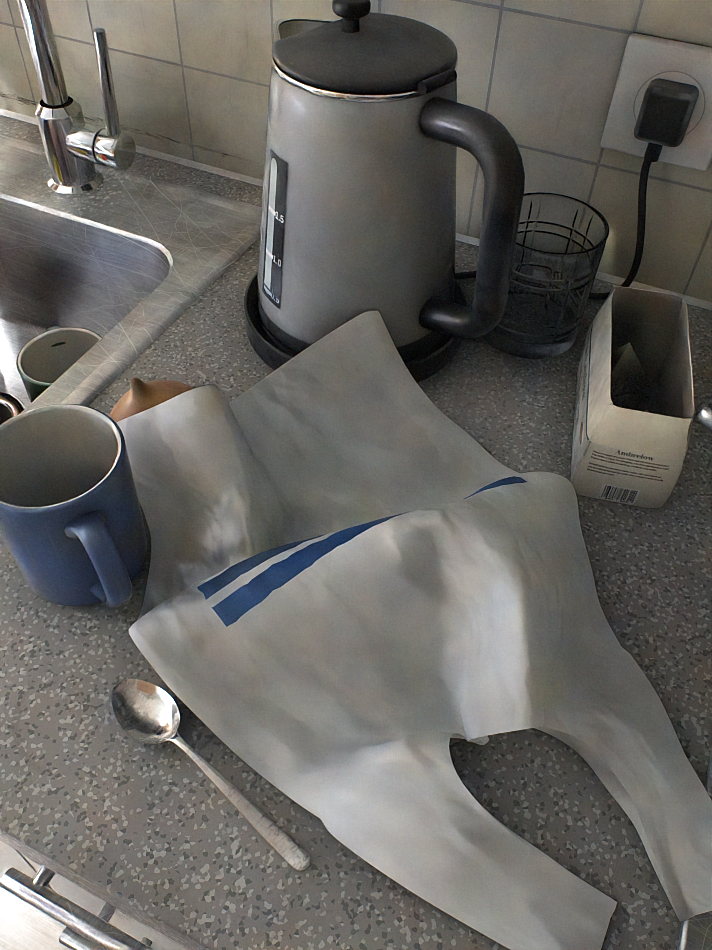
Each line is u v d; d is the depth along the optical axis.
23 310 0.881
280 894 0.380
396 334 0.590
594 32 0.593
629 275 0.672
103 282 0.799
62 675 0.451
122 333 0.649
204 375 0.622
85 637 0.468
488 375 0.631
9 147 0.847
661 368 0.624
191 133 0.810
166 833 0.397
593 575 0.507
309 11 0.674
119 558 0.415
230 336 0.654
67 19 0.782
